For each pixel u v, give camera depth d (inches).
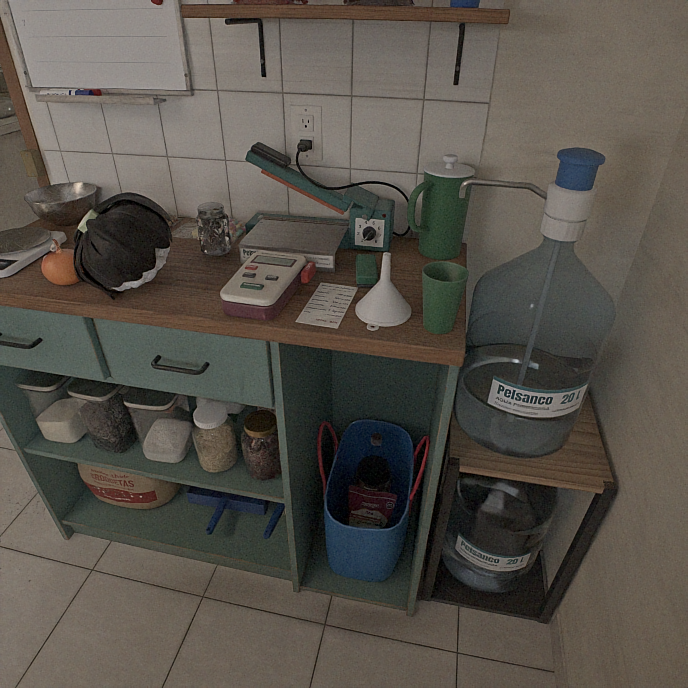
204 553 53.86
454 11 29.03
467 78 37.54
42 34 41.66
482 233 44.32
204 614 51.62
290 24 37.89
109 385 45.87
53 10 40.36
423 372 53.80
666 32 33.41
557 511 55.00
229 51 39.88
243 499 59.55
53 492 54.85
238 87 41.35
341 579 54.27
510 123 38.83
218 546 54.42
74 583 54.01
